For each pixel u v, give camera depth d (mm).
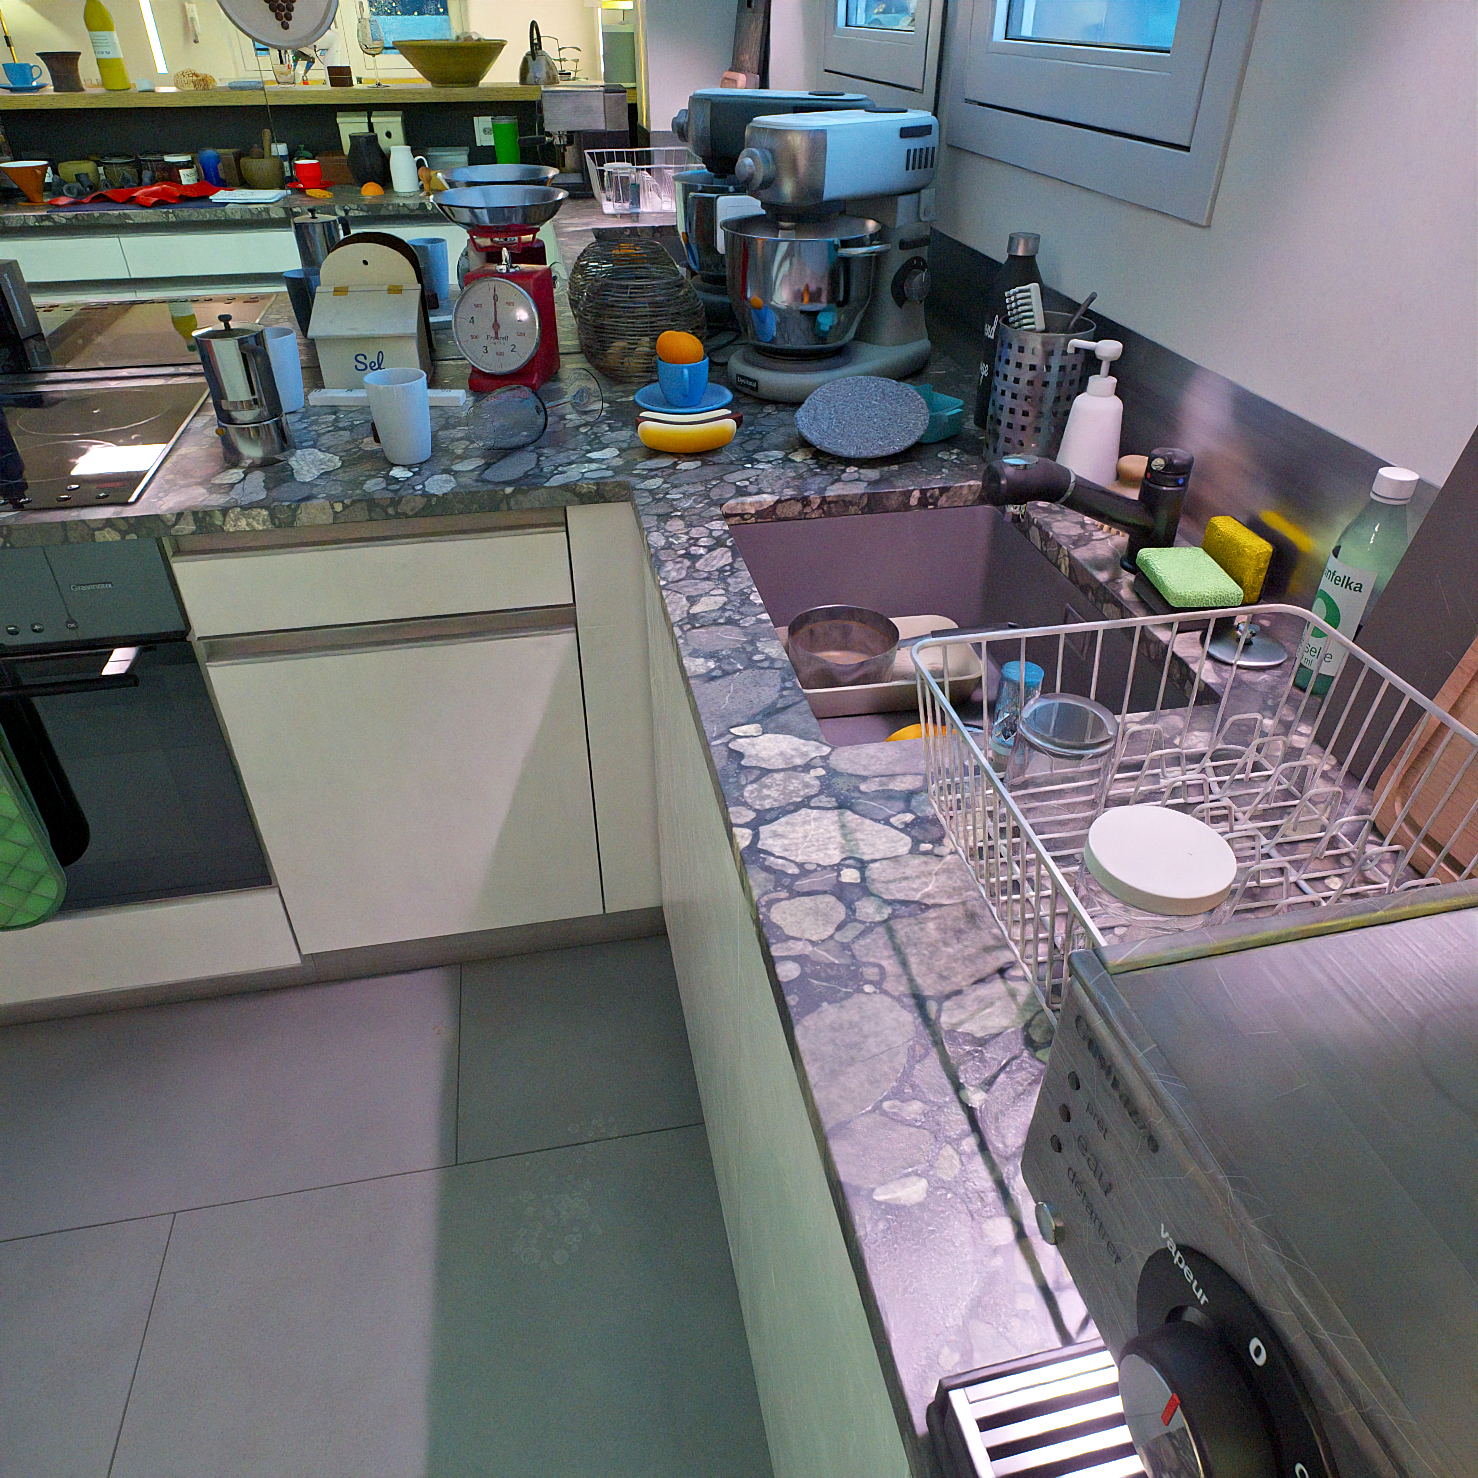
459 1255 1454
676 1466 1244
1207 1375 240
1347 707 756
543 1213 1504
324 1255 1454
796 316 1547
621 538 1441
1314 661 937
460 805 1638
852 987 673
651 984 1852
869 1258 529
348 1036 1760
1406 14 858
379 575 1405
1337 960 306
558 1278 1427
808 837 793
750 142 1485
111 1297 1407
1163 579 1050
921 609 1458
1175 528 1124
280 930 1705
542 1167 1563
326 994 1834
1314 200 978
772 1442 1110
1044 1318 504
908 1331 500
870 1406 616
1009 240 1411
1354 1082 272
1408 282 885
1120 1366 262
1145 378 1269
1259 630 999
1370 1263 233
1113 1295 304
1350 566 883
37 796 1713
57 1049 1740
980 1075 618
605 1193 1528
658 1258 1450
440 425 1557
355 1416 1289
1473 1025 287
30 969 1654
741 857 777
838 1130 588
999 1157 574
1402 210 883
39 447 1475
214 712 1474
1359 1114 264
